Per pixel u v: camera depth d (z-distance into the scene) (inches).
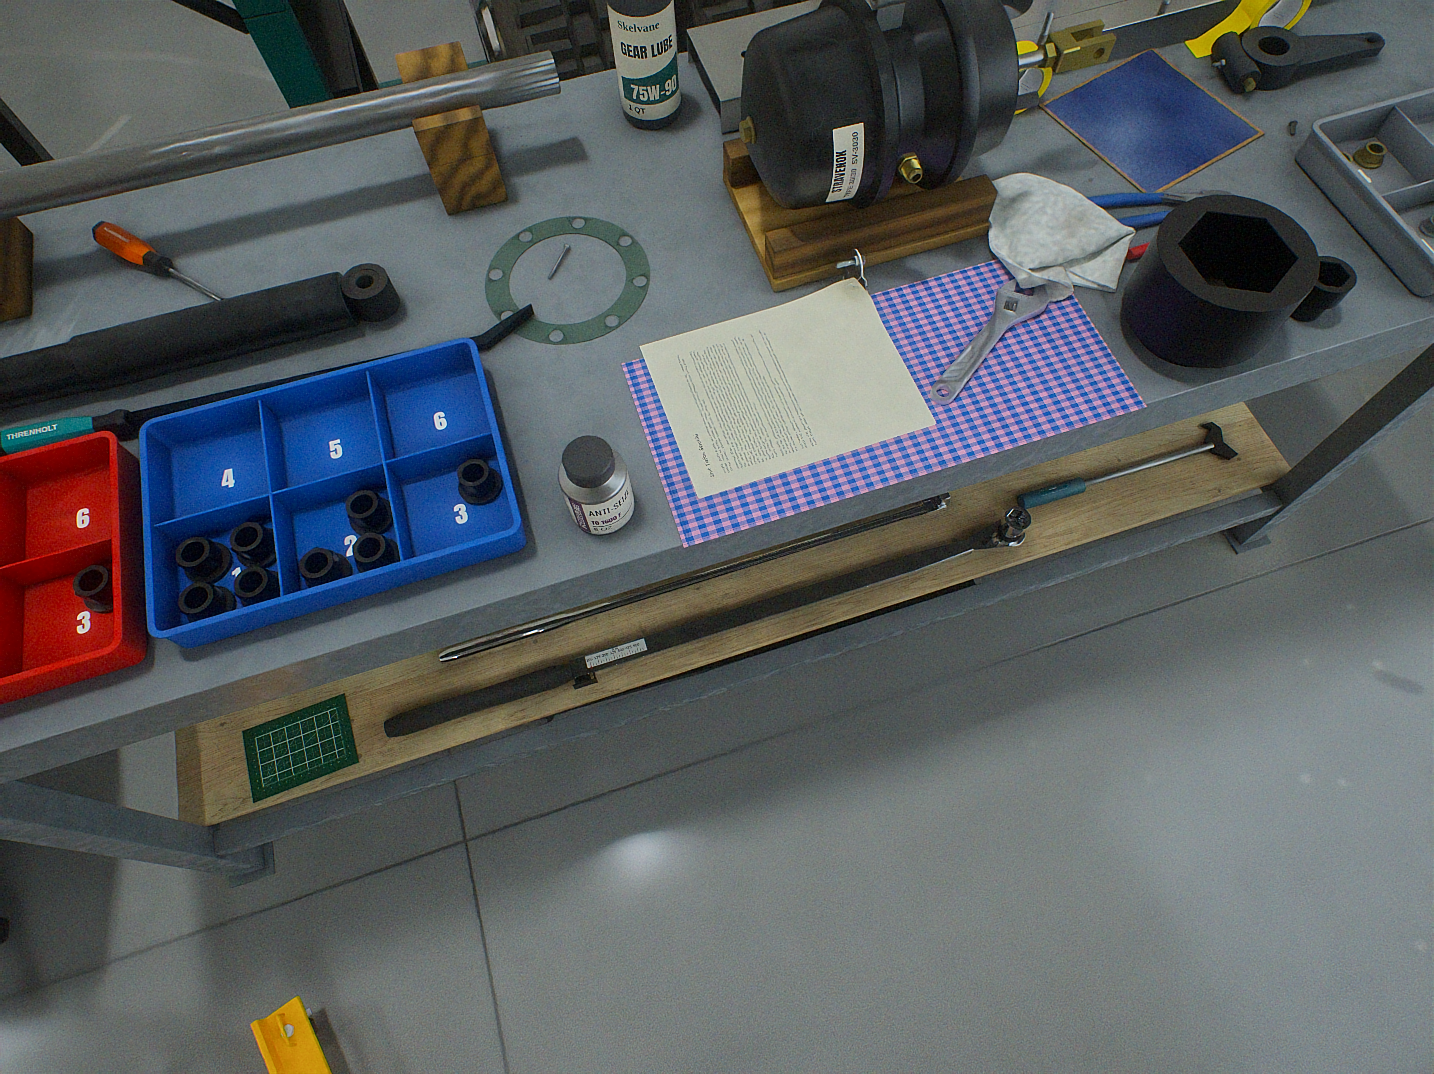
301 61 57.25
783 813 65.61
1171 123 45.76
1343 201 42.44
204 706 35.15
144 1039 60.14
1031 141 45.53
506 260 42.70
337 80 62.27
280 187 45.16
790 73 34.46
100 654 32.21
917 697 69.25
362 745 60.60
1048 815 65.18
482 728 60.93
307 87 58.79
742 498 36.68
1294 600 72.18
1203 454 69.31
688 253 42.70
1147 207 43.35
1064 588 73.03
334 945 62.36
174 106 101.02
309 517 36.61
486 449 37.22
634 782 66.82
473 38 105.36
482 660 63.09
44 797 44.92
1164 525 67.50
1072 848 64.15
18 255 42.17
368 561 34.34
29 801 43.86
